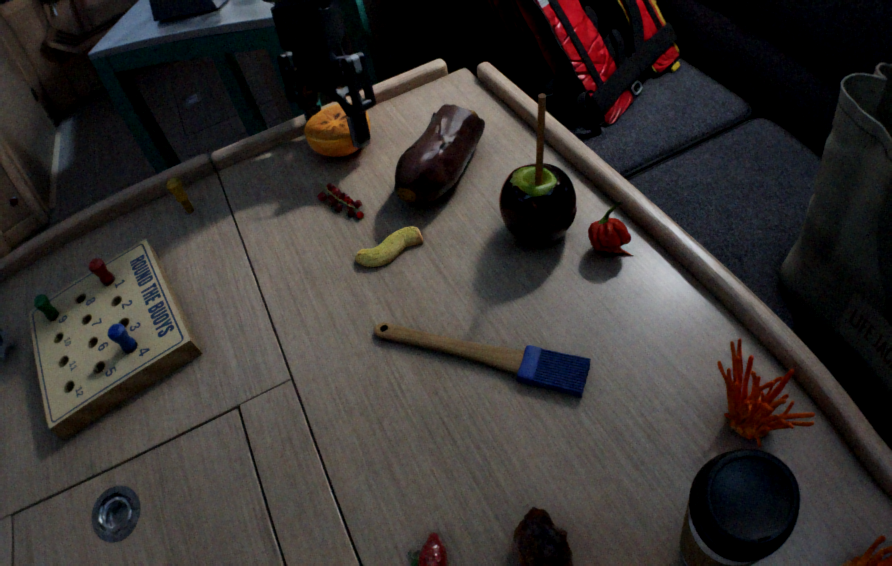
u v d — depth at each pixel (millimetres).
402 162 604
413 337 518
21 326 628
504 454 446
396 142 718
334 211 655
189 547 438
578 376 466
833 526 359
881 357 634
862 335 660
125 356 540
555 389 470
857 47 776
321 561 417
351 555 417
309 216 657
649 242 553
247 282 607
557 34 1002
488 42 1204
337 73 644
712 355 468
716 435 427
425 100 765
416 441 464
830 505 370
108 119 2381
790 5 871
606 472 424
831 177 612
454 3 1458
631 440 436
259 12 868
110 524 468
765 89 1036
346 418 488
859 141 544
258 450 482
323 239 630
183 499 465
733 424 405
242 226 665
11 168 1777
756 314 466
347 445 472
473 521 418
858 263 622
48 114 2392
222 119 2191
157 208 714
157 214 707
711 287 504
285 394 513
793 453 404
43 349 565
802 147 970
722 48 1093
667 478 414
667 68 1144
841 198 614
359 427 480
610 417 450
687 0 1123
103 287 606
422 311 545
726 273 495
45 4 2296
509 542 405
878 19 730
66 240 706
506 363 485
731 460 310
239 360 545
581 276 541
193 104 2306
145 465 490
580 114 1043
